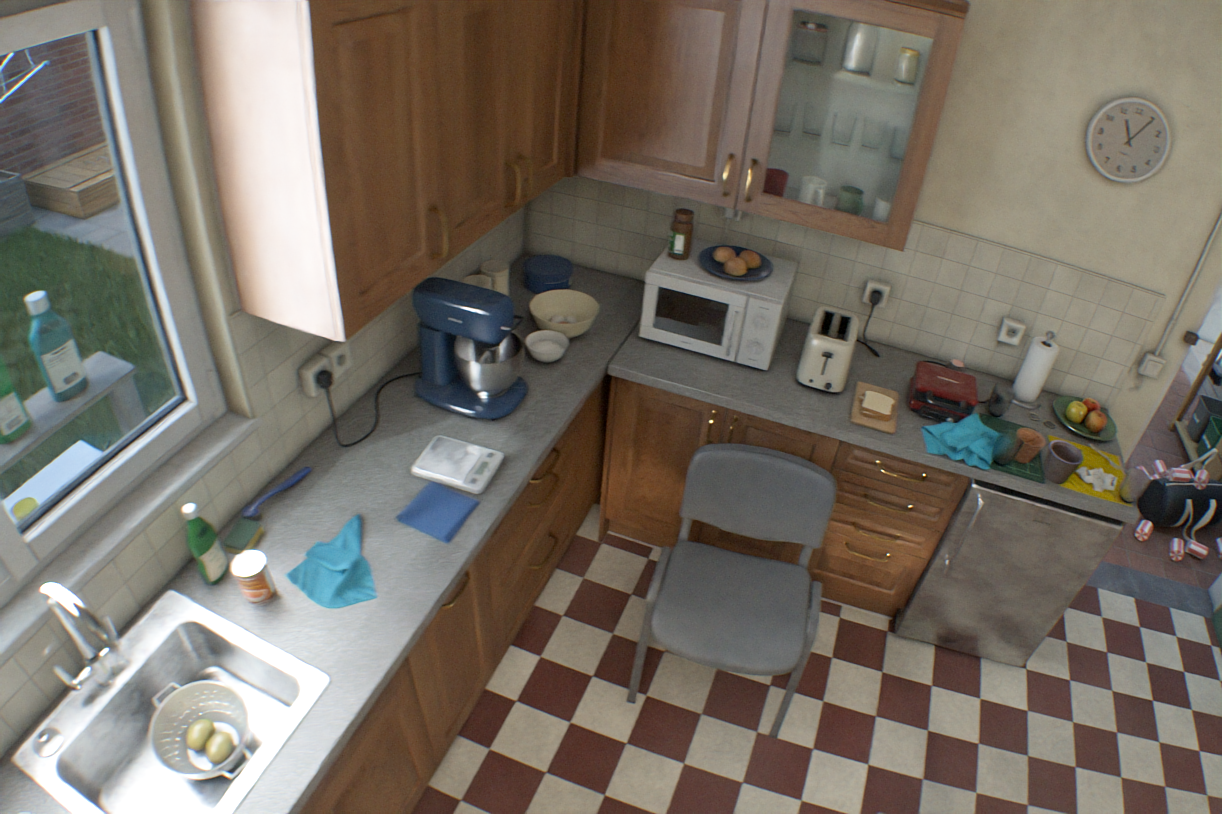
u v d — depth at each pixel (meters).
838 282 2.622
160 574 1.487
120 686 1.280
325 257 1.376
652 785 2.150
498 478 1.933
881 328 2.660
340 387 2.037
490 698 2.350
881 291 2.538
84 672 1.224
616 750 2.241
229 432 1.658
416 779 1.853
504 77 1.793
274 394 1.759
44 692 1.189
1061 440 2.130
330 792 1.372
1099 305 2.299
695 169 2.243
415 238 1.647
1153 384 2.373
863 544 2.514
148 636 1.389
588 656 2.531
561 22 2.003
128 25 1.101
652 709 2.378
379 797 1.624
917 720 2.390
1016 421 2.368
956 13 1.718
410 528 1.757
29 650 1.144
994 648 2.524
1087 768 2.218
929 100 1.877
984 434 2.218
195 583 1.528
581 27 2.079
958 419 2.278
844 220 2.164
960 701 2.458
